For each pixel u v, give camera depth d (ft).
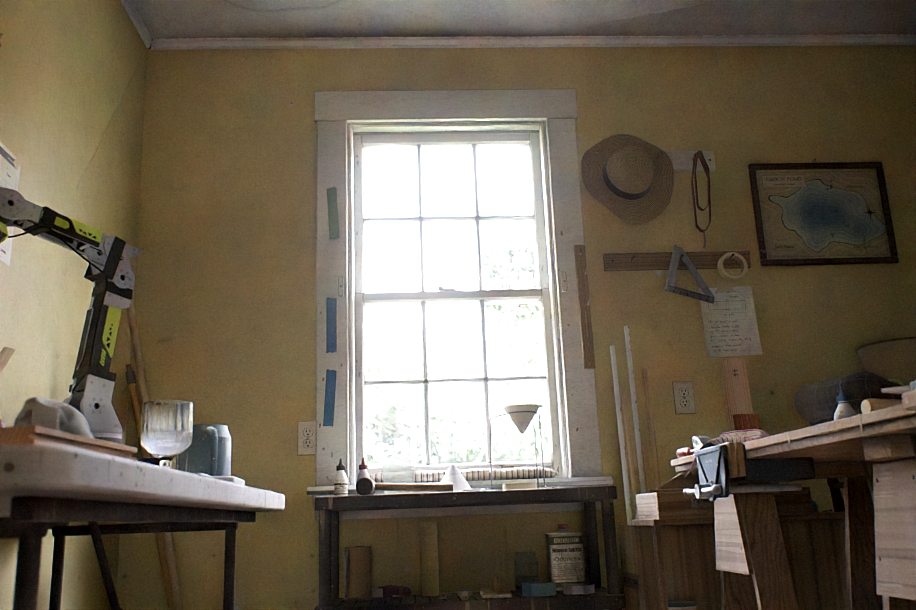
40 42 7.604
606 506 8.587
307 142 10.627
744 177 10.808
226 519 5.994
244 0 10.163
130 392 9.584
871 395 8.578
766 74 11.191
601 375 10.081
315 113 10.644
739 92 11.105
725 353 10.214
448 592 9.391
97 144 8.964
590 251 10.459
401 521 9.553
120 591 9.224
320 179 10.445
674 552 8.747
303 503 9.548
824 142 10.987
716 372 10.160
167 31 10.732
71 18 8.334
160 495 3.736
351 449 9.731
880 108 11.151
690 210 10.659
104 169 9.157
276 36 10.933
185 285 10.098
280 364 9.922
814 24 11.128
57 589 6.570
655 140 10.874
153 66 10.778
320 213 10.336
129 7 9.987
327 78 10.858
